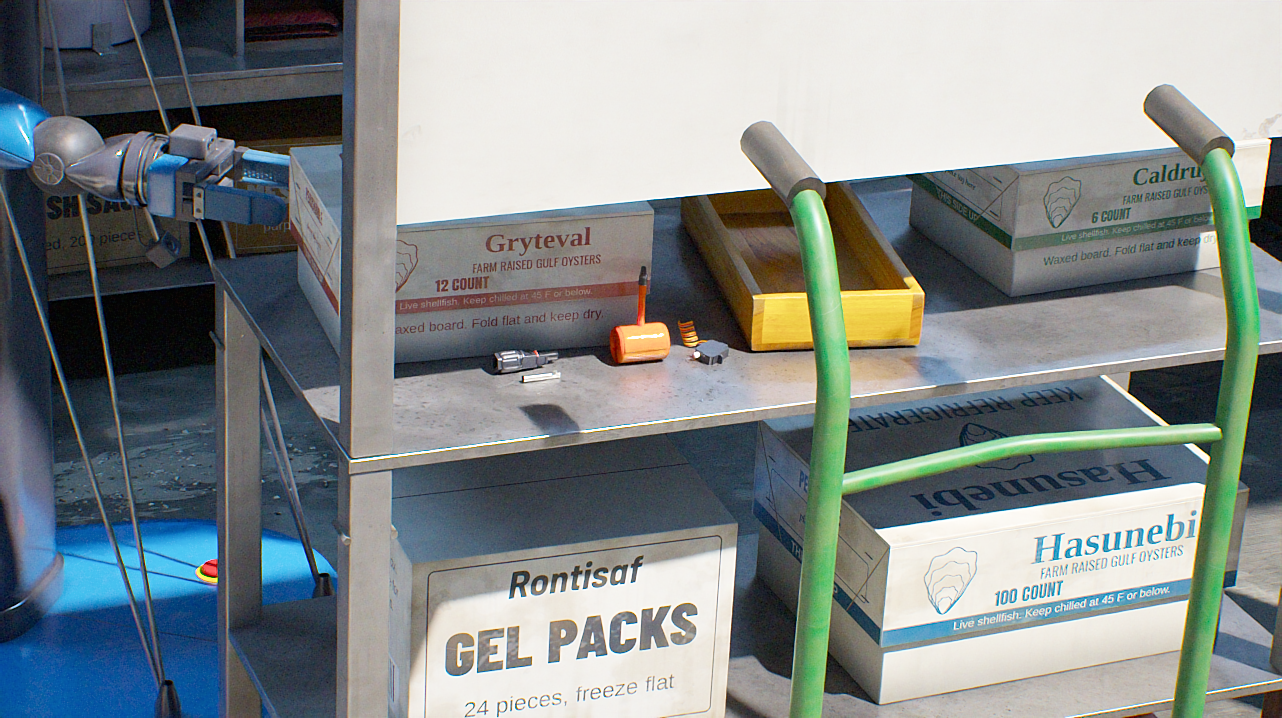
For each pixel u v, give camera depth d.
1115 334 2.694
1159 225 2.791
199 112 4.922
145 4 4.388
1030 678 2.851
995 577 2.777
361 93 2.263
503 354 2.541
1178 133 2.371
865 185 4.734
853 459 2.867
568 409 2.492
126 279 4.444
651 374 2.563
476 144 2.356
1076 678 2.856
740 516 4.212
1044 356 2.642
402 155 2.336
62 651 3.246
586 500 2.696
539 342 2.589
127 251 4.485
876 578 2.747
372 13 2.240
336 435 2.424
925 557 2.734
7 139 2.812
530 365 2.552
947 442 2.912
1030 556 2.784
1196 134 2.354
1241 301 2.331
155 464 4.257
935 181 2.838
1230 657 2.908
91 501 4.147
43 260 3.193
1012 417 2.972
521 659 2.651
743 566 3.022
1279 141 5.024
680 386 2.545
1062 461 2.888
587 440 2.461
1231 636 2.946
